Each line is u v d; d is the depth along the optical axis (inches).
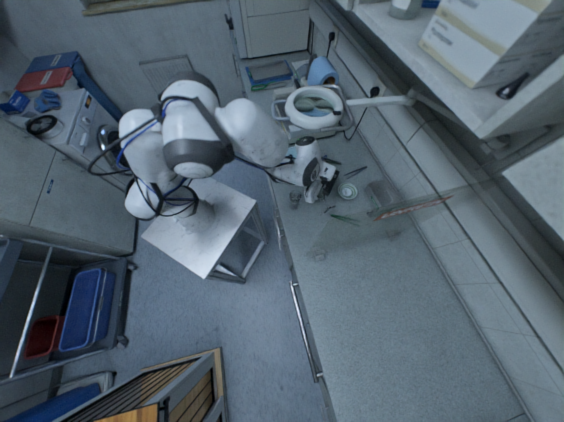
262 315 58.12
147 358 53.63
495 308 23.72
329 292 29.02
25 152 39.67
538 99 9.15
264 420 47.66
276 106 45.30
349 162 40.07
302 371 51.96
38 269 53.03
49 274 55.39
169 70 73.98
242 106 13.51
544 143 16.57
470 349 25.56
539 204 9.11
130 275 63.80
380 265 30.69
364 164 39.79
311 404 48.90
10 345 44.00
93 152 54.70
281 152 17.28
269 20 50.59
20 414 36.08
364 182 37.80
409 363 25.02
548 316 17.27
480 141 21.30
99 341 50.97
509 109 9.92
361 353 25.59
